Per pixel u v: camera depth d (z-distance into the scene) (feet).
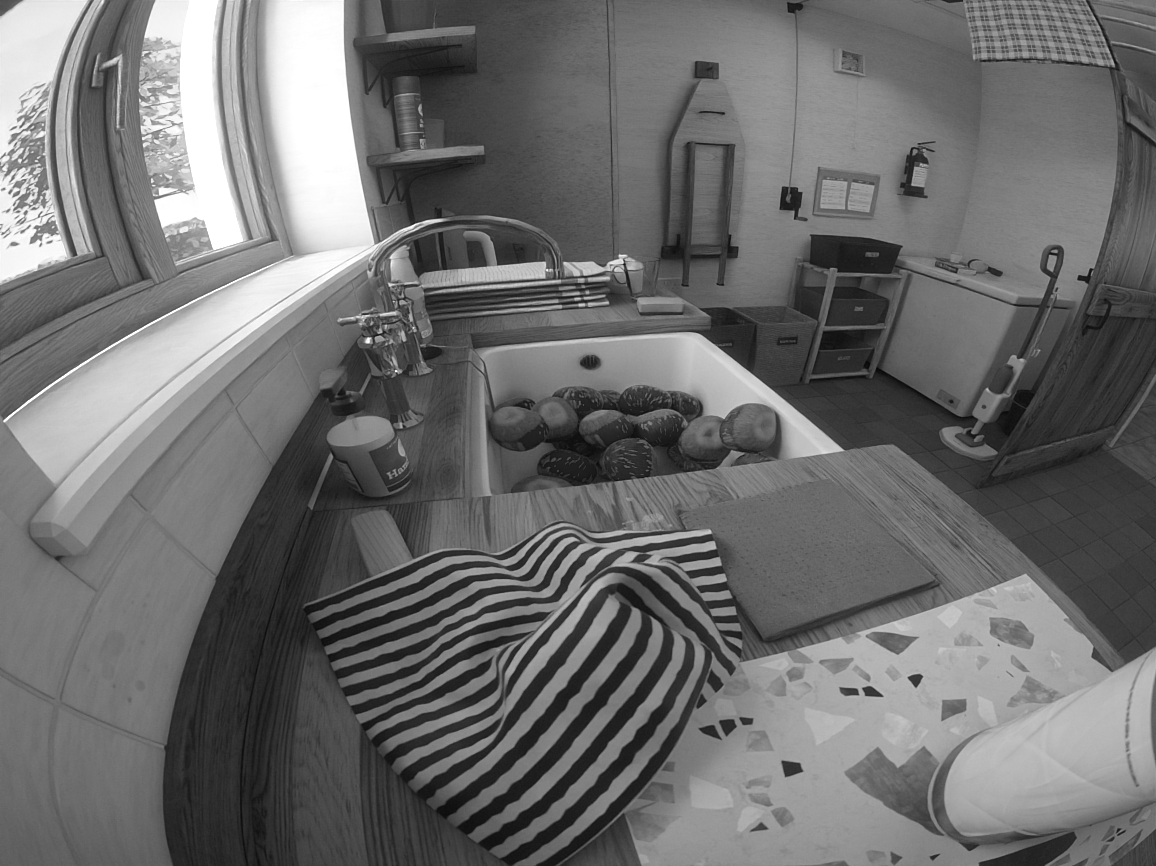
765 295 7.971
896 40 4.647
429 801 0.619
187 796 0.418
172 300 1.544
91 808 0.207
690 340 3.085
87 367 1.030
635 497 1.469
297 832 0.513
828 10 4.275
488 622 0.955
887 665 0.878
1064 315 5.605
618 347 3.119
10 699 0.241
